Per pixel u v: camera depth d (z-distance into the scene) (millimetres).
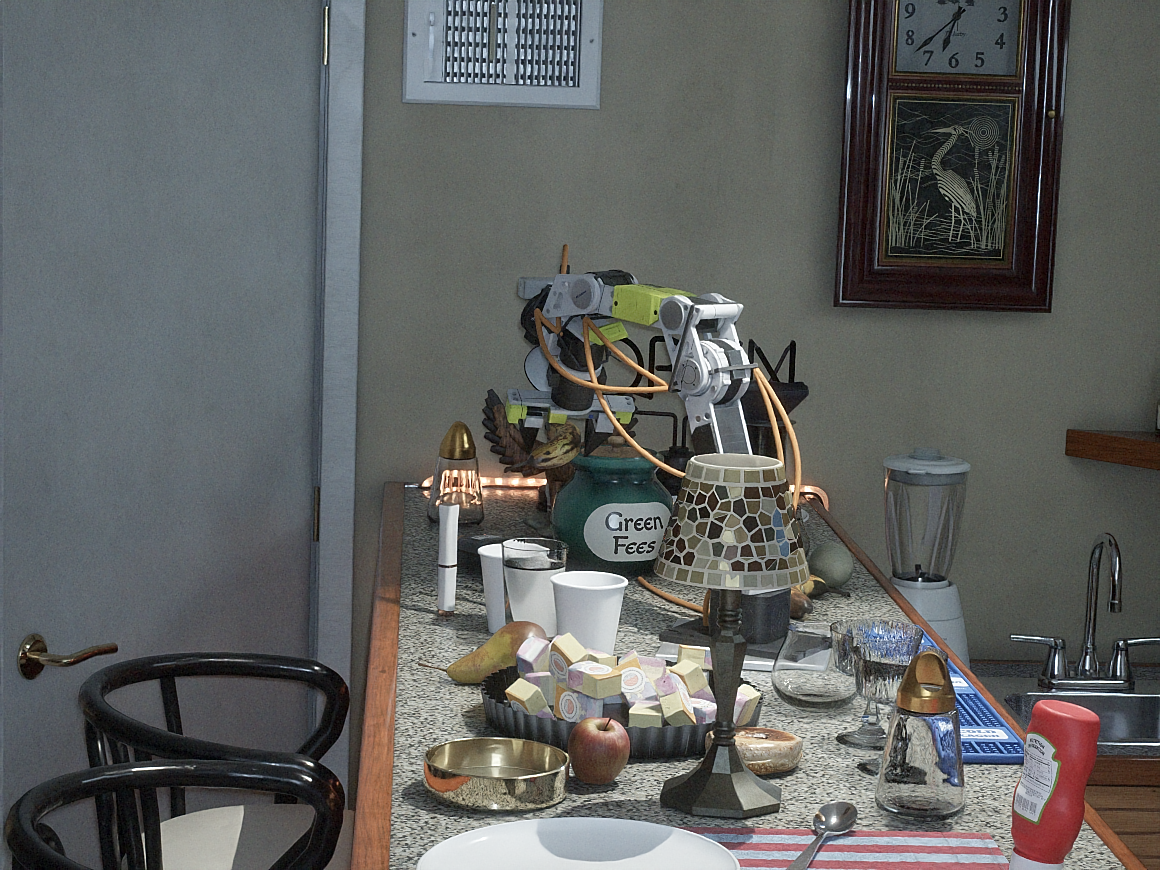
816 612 3202
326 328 4001
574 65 3976
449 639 2982
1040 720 2127
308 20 3900
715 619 2951
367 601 4087
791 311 4057
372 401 4037
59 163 3347
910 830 2293
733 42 3985
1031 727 2147
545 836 2181
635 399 3671
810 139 4016
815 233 4040
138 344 3557
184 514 3708
